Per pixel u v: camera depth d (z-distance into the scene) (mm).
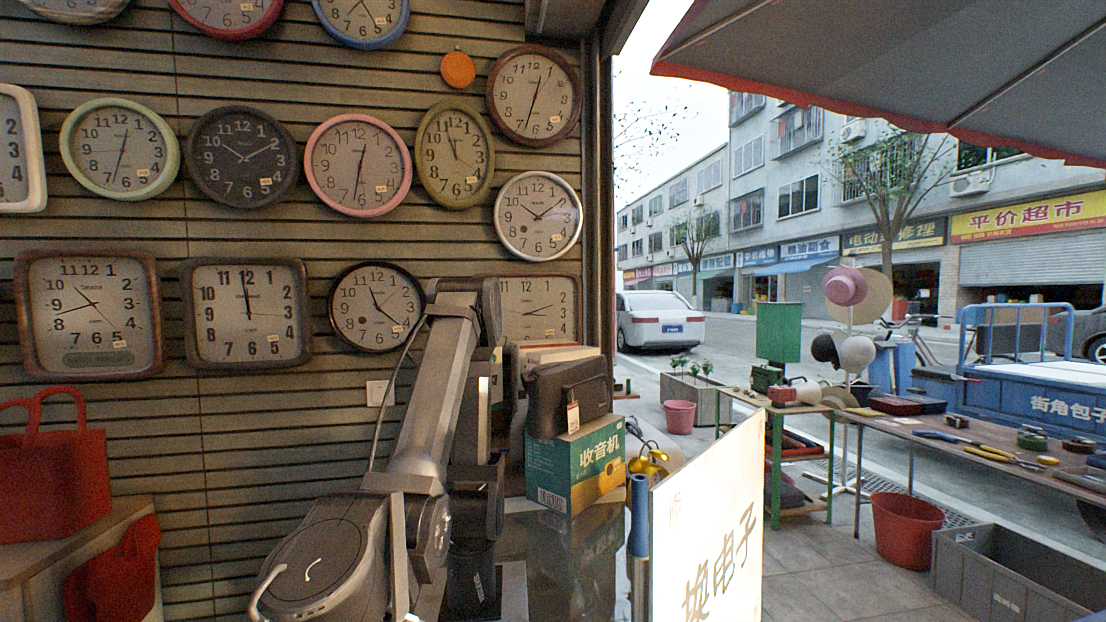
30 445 976
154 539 1150
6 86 1069
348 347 1304
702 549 348
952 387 2980
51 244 1152
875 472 3063
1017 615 1565
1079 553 2099
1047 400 2344
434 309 466
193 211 1206
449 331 451
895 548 2017
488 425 545
